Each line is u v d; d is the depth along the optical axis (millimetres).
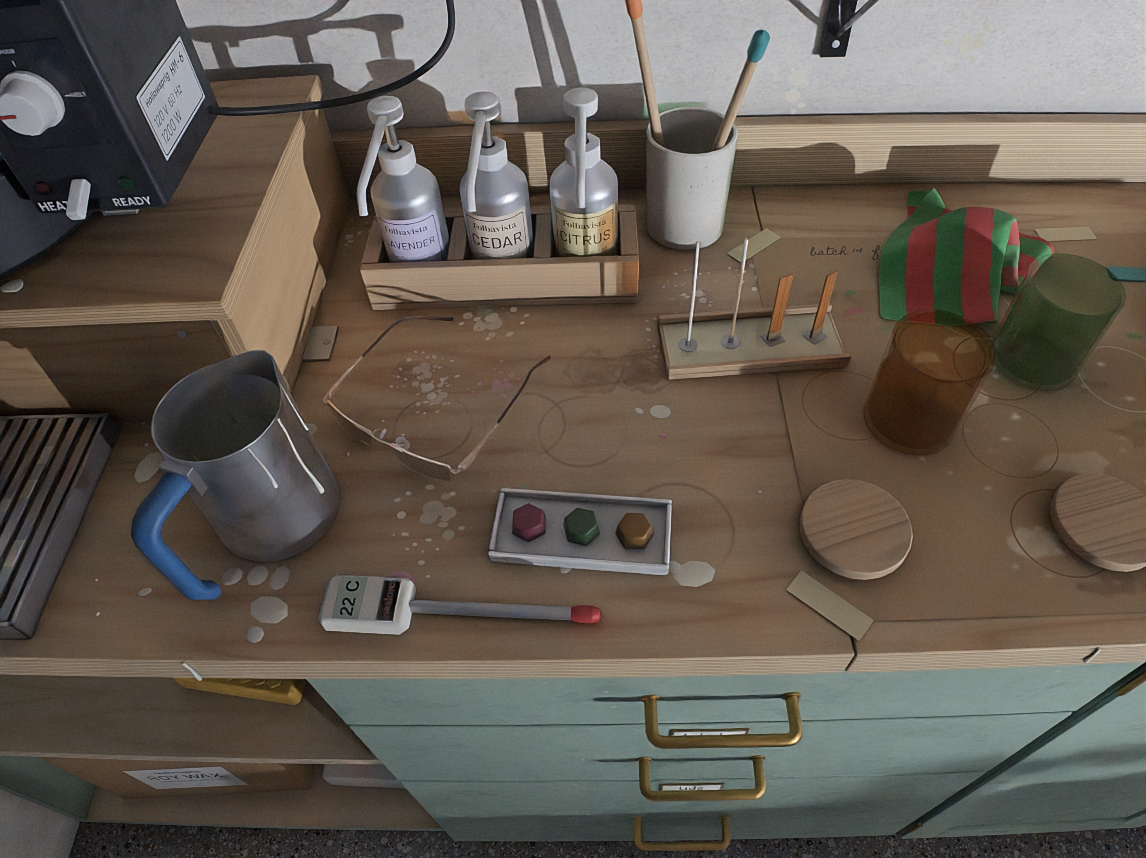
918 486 565
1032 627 496
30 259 535
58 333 551
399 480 587
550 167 778
